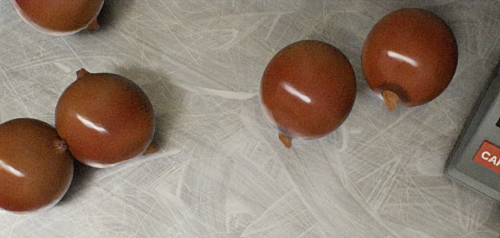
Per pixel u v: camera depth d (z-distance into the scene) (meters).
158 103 0.755
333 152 0.744
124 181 0.745
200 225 0.738
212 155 0.747
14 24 0.770
